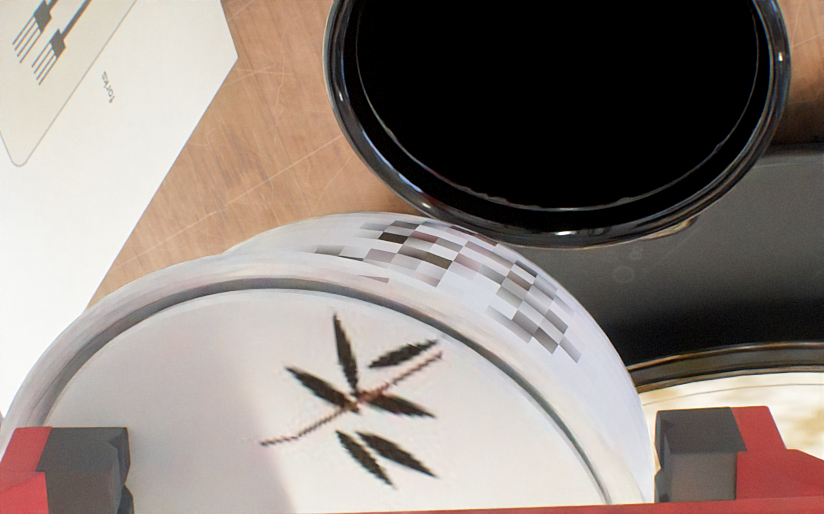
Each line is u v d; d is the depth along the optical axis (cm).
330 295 26.3
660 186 42.3
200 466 27.1
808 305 56.0
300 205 55.8
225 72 52.1
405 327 26.0
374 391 26.2
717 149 41.4
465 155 43.2
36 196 44.4
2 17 42.6
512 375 26.2
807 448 57.3
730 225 54.3
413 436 26.2
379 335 26.0
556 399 25.9
